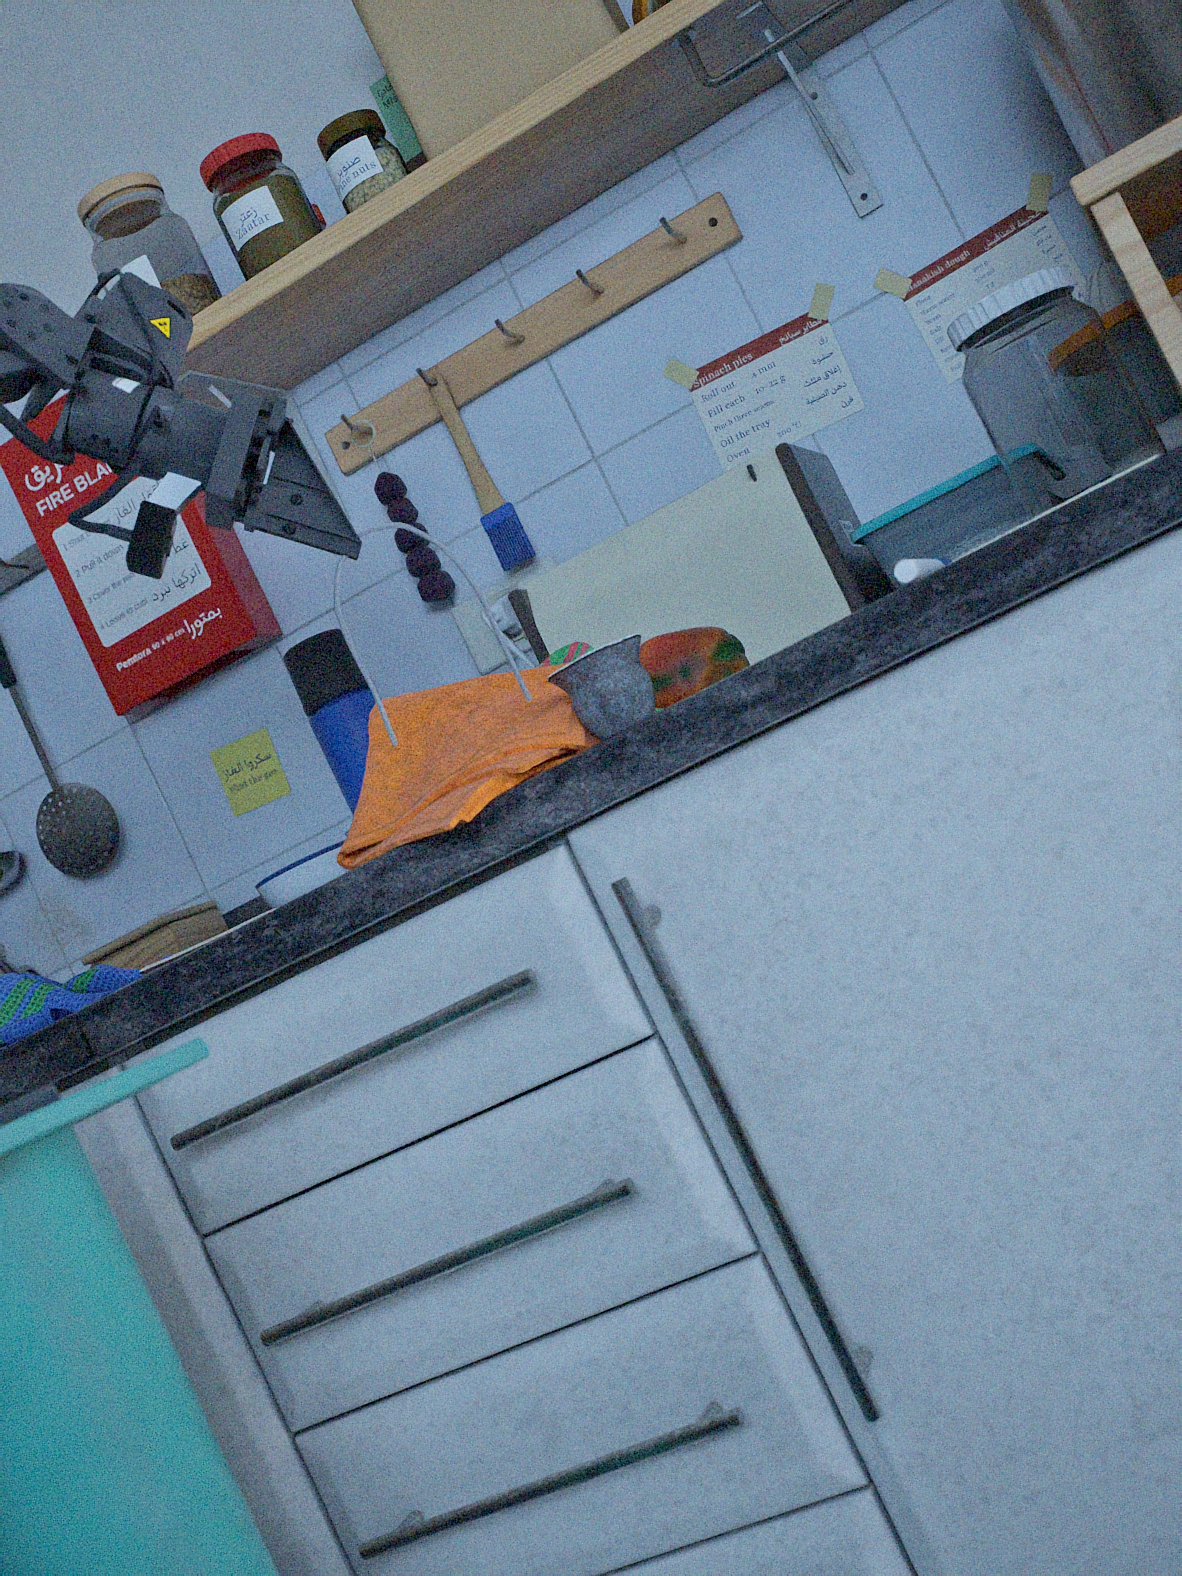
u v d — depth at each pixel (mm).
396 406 1912
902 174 1742
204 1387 1415
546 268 1863
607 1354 1305
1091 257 1696
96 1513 945
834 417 1785
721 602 1614
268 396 1941
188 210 1992
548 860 1286
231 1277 1400
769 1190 1214
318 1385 1383
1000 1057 1195
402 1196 1344
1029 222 1709
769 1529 1285
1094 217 1283
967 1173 1210
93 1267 985
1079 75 1288
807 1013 1233
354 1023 1342
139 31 1989
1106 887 1163
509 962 1298
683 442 1836
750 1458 1278
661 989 1223
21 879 2139
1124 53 1251
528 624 1675
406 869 1294
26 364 1198
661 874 1256
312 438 1964
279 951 1333
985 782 1180
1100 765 1156
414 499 1934
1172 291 1492
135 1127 1417
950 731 1184
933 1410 1233
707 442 1828
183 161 1988
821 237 1772
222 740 2036
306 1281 1377
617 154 1755
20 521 2090
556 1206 1306
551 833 1262
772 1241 1260
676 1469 1297
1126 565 1143
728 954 1246
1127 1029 1167
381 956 1332
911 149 1737
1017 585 1142
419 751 1385
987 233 1722
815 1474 1265
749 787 1230
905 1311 1232
